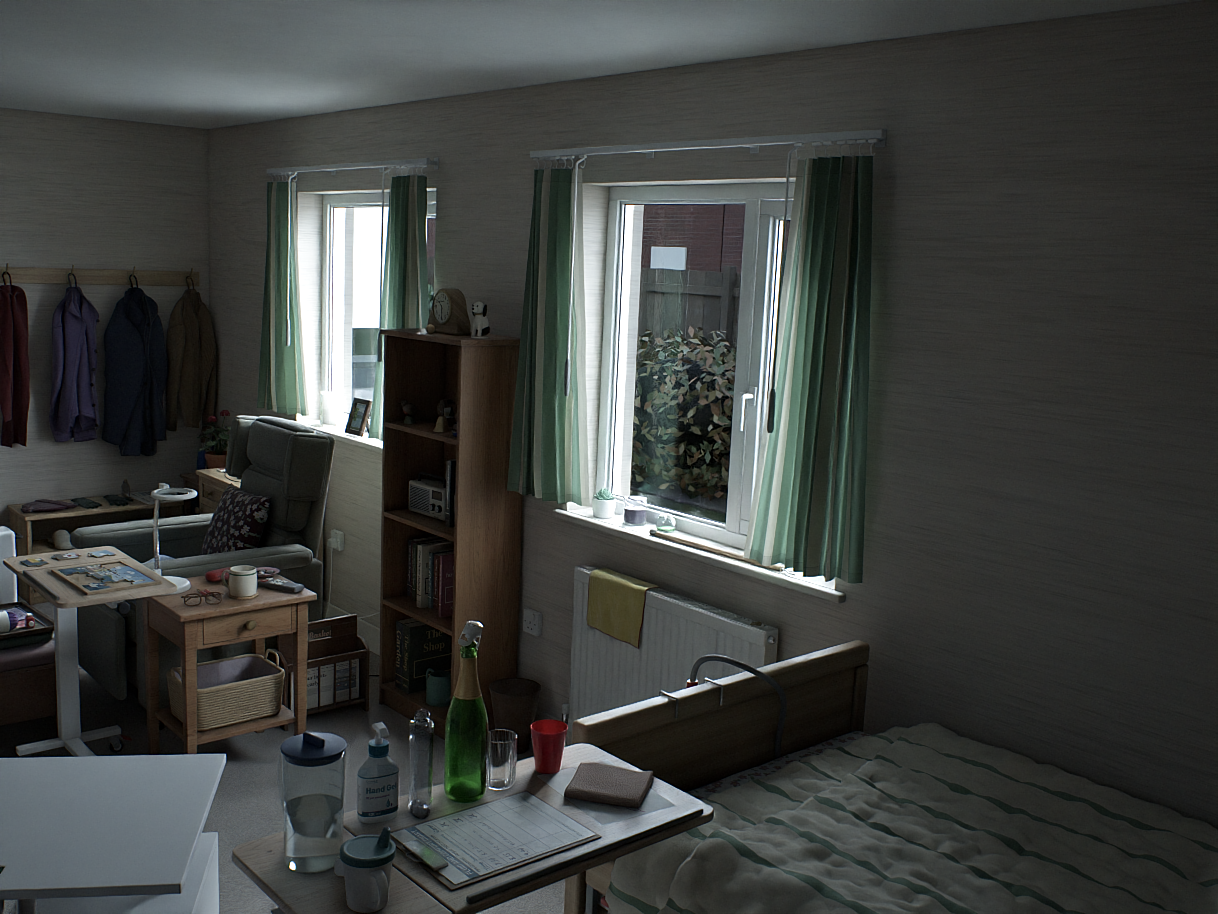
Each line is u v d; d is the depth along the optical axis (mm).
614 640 3948
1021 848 2405
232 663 4249
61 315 5897
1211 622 2570
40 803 2163
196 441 6548
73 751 3947
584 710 4096
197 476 6010
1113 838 2461
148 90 4802
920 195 3048
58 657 3971
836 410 3222
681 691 2788
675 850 2401
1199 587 2584
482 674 4401
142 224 6177
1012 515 2916
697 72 3607
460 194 4598
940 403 3048
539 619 4387
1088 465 2758
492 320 4498
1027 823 2503
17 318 5748
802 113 3316
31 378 5929
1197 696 2603
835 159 3114
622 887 2436
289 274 5548
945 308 3017
